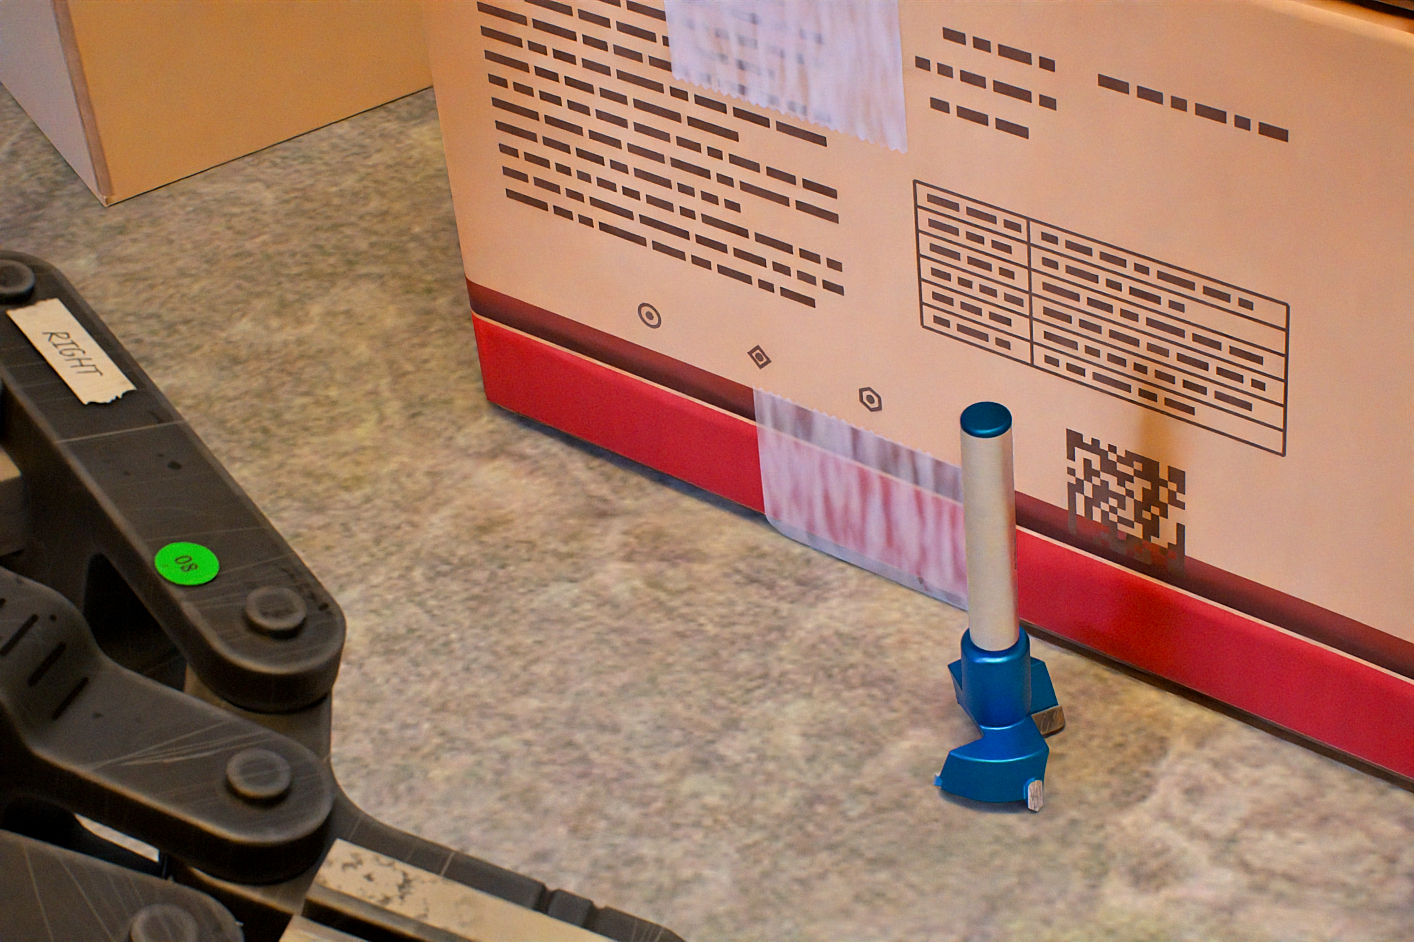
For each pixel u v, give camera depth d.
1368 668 0.630
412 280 0.825
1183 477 0.633
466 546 0.736
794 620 0.705
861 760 0.668
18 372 0.276
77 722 0.245
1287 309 0.591
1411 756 0.636
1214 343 0.607
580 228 0.710
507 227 0.726
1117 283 0.615
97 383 0.276
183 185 0.872
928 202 0.636
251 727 0.248
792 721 0.679
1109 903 0.629
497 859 0.654
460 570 0.729
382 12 0.879
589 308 0.724
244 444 0.775
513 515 0.744
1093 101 0.593
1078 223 0.613
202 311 0.822
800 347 0.685
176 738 0.246
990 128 0.614
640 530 0.735
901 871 0.641
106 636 0.277
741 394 0.707
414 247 0.837
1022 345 0.641
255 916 0.243
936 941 0.625
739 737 0.677
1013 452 0.661
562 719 0.686
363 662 0.707
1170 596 0.655
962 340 0.651
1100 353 0.628
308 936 0.234
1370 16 0.544
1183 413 0.623
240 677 0.255
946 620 0.700
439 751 0.682
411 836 0.250
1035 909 0.629
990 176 0.621
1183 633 0.658
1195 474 0.631
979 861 0.641
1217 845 0.639
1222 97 0.572
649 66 0.666
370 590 0.727
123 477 0.268
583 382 0.741
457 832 0.661
